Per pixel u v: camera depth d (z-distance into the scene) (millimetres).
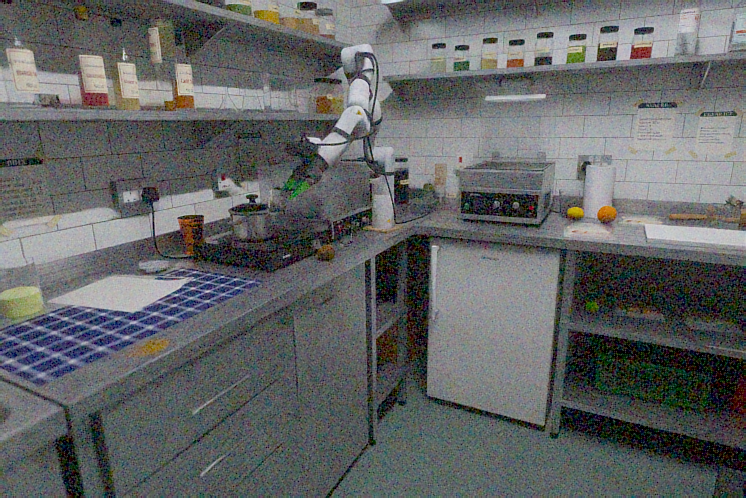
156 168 1631
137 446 899
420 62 2536
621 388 1974
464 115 2494
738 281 2108
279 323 1312
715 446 1954
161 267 1446
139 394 891
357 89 1462
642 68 1998
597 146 2239
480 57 2388
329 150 1355
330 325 1566
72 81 1352
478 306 2038
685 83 2027
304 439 1495
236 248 1470
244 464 1193
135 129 1544
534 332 1950
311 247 1590
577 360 2270
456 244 2017
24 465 716
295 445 1451
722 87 1974
